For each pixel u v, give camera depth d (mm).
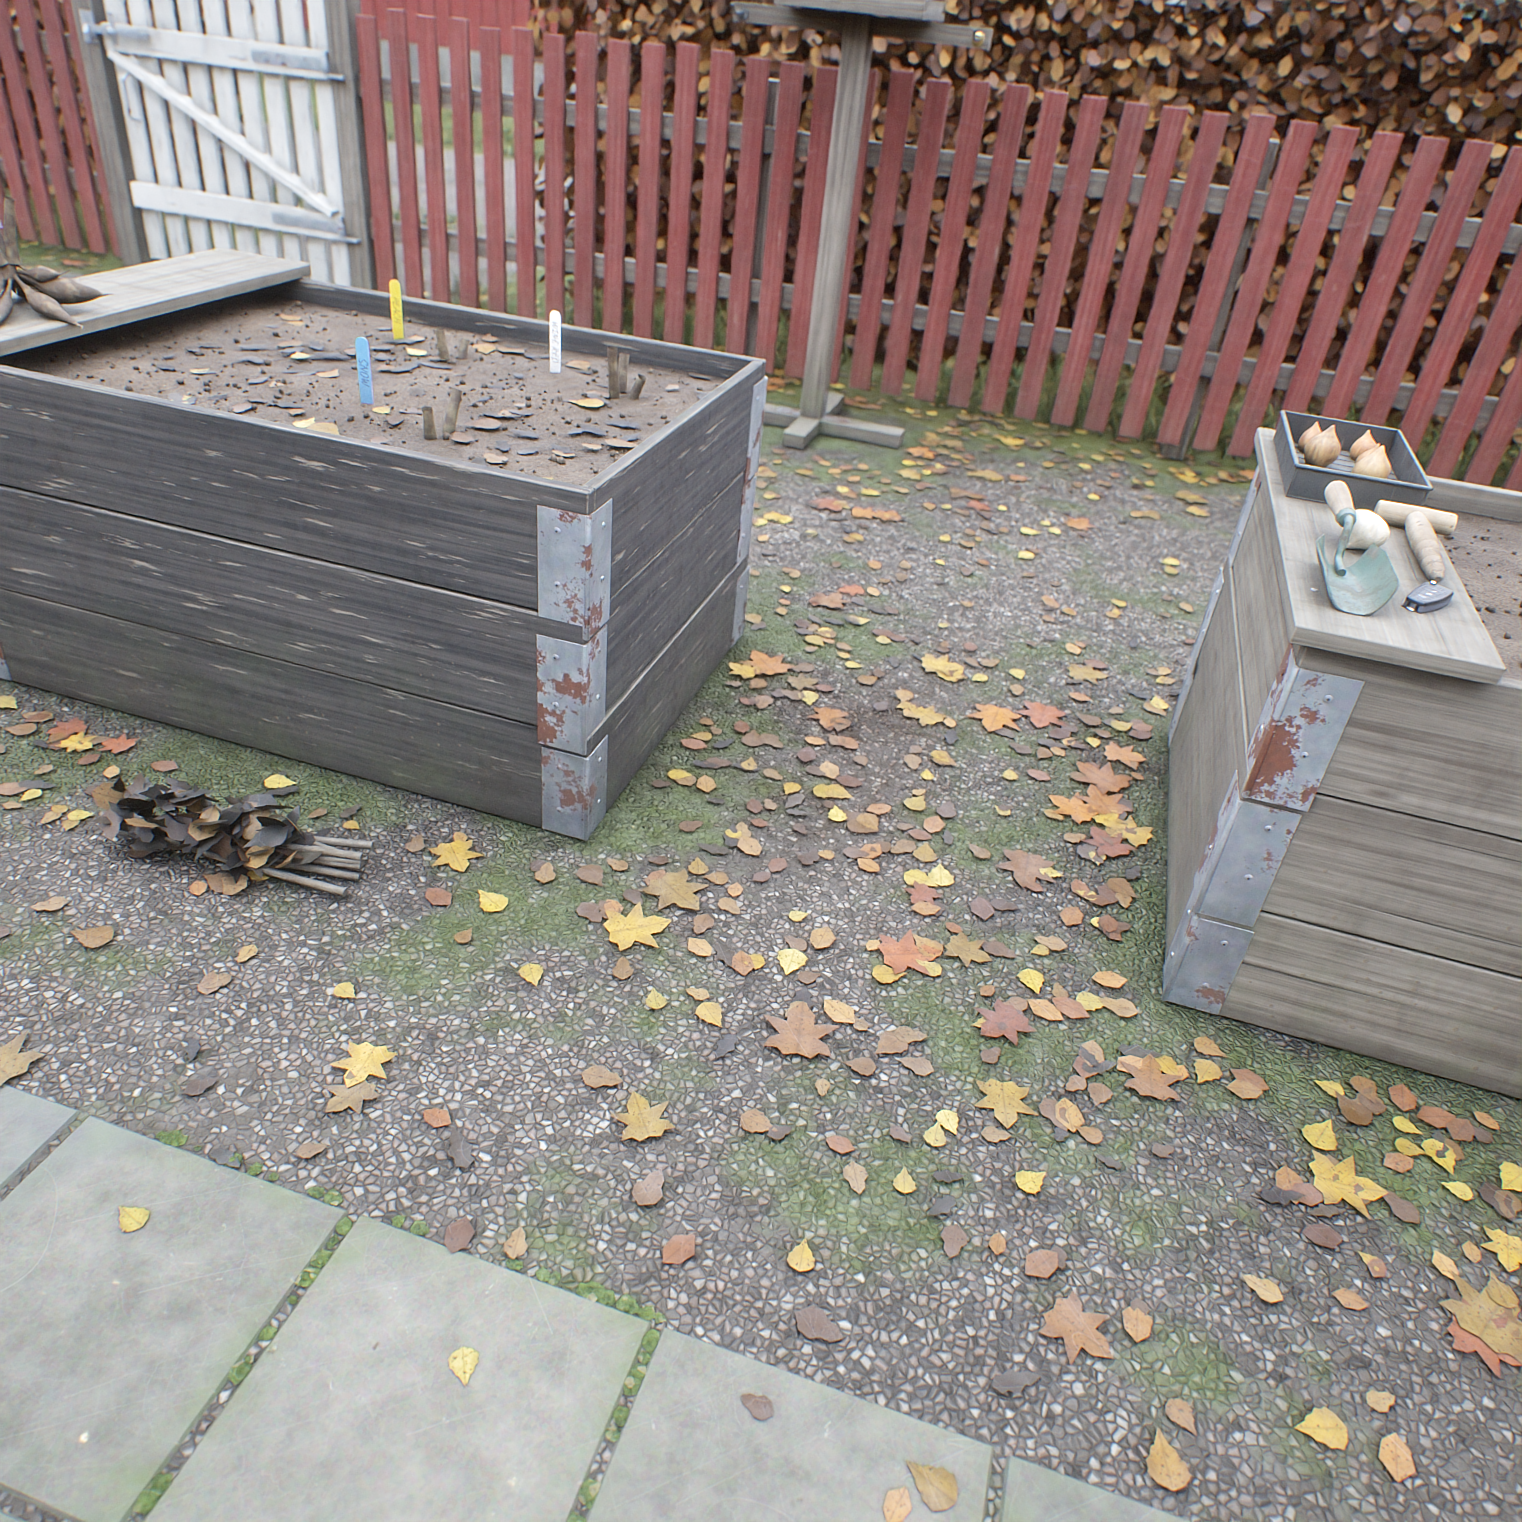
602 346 2237
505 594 1646
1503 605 1591
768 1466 1080
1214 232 4154
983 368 4428
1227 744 1635
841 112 3231
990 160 3525
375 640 1761
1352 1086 1543
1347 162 3238
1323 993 1565
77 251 4877
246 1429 1066
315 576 1735
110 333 2085
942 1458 1099
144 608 1879
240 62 4078
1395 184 3744
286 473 1659
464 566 1644
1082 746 2221
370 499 1636
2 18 4267
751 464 2239
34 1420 1056
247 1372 1110
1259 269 3433
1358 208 3284
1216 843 1526
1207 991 1619
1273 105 3741
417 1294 1188
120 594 1880
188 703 1965
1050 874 1874
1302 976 1562
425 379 2005
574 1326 1175
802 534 2988
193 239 4519
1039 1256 1288
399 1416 1087
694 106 3688
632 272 4037
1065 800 2061
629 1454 1078
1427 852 1418
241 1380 1104
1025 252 3604
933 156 3549
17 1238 1201
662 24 4149
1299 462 1817
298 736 1923
